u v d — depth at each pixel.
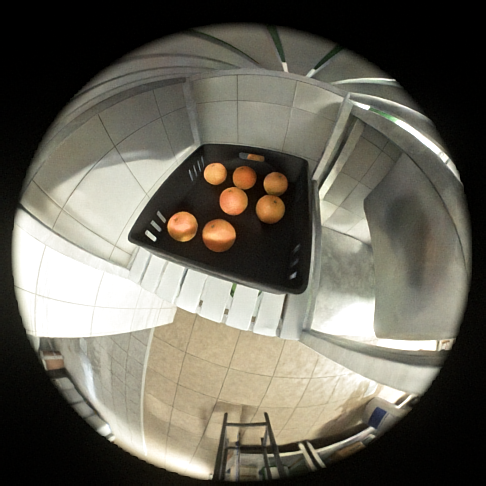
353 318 0.530
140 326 0.419
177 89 0.185
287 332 0.252
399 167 0.121
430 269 0.063
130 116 0.135
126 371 0.514
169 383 0.541
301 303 0.276
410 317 0.083
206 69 0.104
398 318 0.111
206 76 0.150
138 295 0.405
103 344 0.566
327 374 0.565
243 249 0.318
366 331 0.488
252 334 0.714
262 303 0.277
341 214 0.631
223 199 0.300
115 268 0.244
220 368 0.623
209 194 0.386
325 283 0.613
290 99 0.225
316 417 0.382
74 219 0.126
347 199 0.522
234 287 0.513
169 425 0.328
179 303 0.273
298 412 0.440
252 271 0.298
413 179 0.088
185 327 0.718
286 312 0.270
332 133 0.249
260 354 0.663
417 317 0.067
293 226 0.339
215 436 0.326
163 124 0.254
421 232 0.089
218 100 0.274
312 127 0.297
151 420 0.310
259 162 0.380
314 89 0.156
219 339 0.699
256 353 0.666
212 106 0.300
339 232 0.733
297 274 0.222
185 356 0.642
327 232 0.730
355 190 0.452
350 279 0.617
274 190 0.341
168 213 0.328
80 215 0.141
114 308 0.283
